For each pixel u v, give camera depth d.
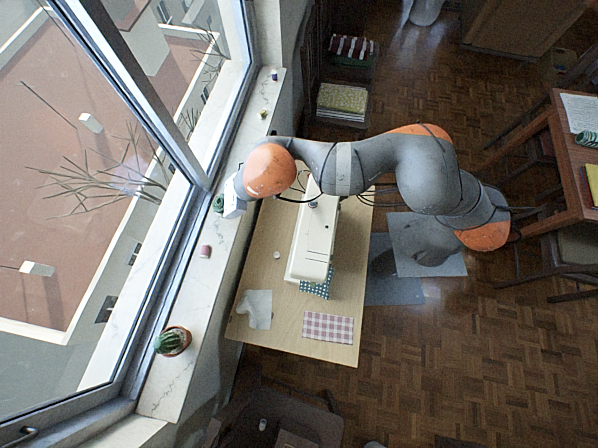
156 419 0.661
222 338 1.039
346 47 1.851
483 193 0.684
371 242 1.850
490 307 1.704
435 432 1.443
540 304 1.717
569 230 1.404
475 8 2.306
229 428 1.435
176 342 0.648
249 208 1.067
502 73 2.557
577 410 1.493
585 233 1.399
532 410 1.490
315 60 1.698
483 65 2.597
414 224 1.177
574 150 1.275
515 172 1.781
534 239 1.892
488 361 1.583
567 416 1.481
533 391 1.526
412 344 1.612
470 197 0.634
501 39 2.342
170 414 0.665
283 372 1.542
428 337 1.629
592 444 1.434
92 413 0.557
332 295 1.006
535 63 2.621
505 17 2.170
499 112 2.360
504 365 1.576
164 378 0.695
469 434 1.442
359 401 1.493
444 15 2.901
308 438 0.975
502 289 1.750
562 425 1.465
